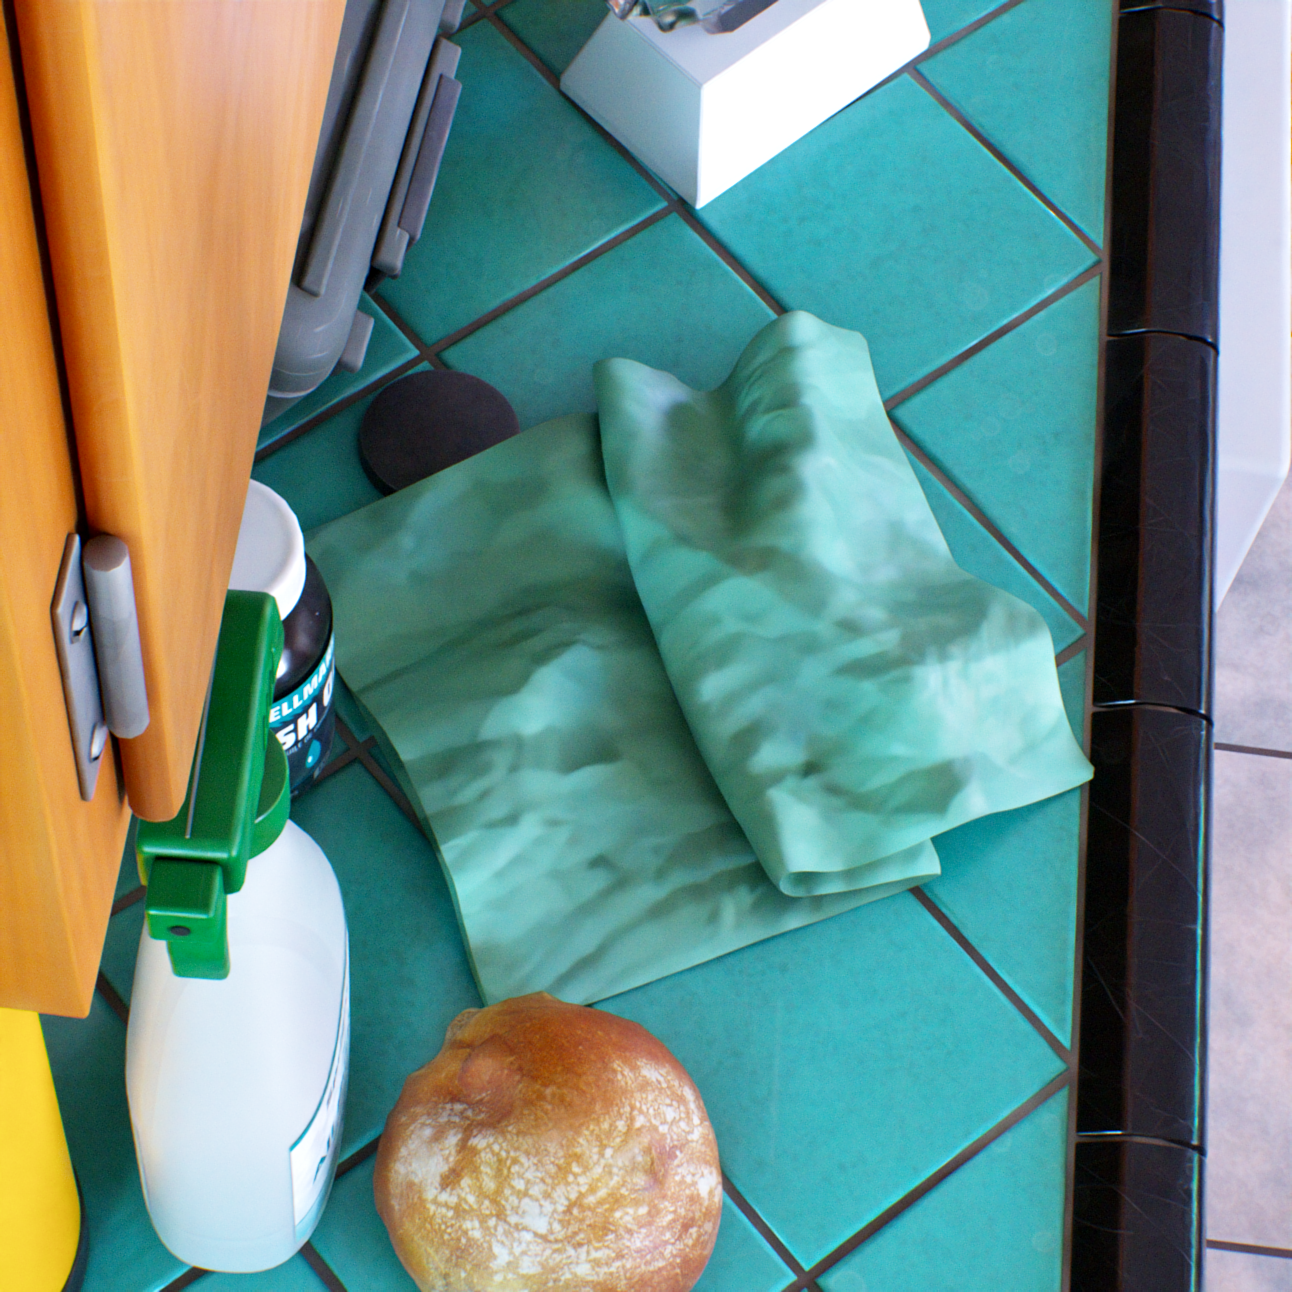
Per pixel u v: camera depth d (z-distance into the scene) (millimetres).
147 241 422
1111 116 1183
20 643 426
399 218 1061
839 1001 992
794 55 1138
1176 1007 993
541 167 1149
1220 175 1171
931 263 1140
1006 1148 971
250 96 505
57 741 465
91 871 513
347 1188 949
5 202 380
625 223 1139
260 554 919
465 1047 929
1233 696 2128
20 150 384
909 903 1011
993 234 1149
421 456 1073
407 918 995
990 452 1101
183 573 498
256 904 800
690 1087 931
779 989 992
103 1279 929
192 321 473
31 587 429
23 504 415
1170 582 1072
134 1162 948
